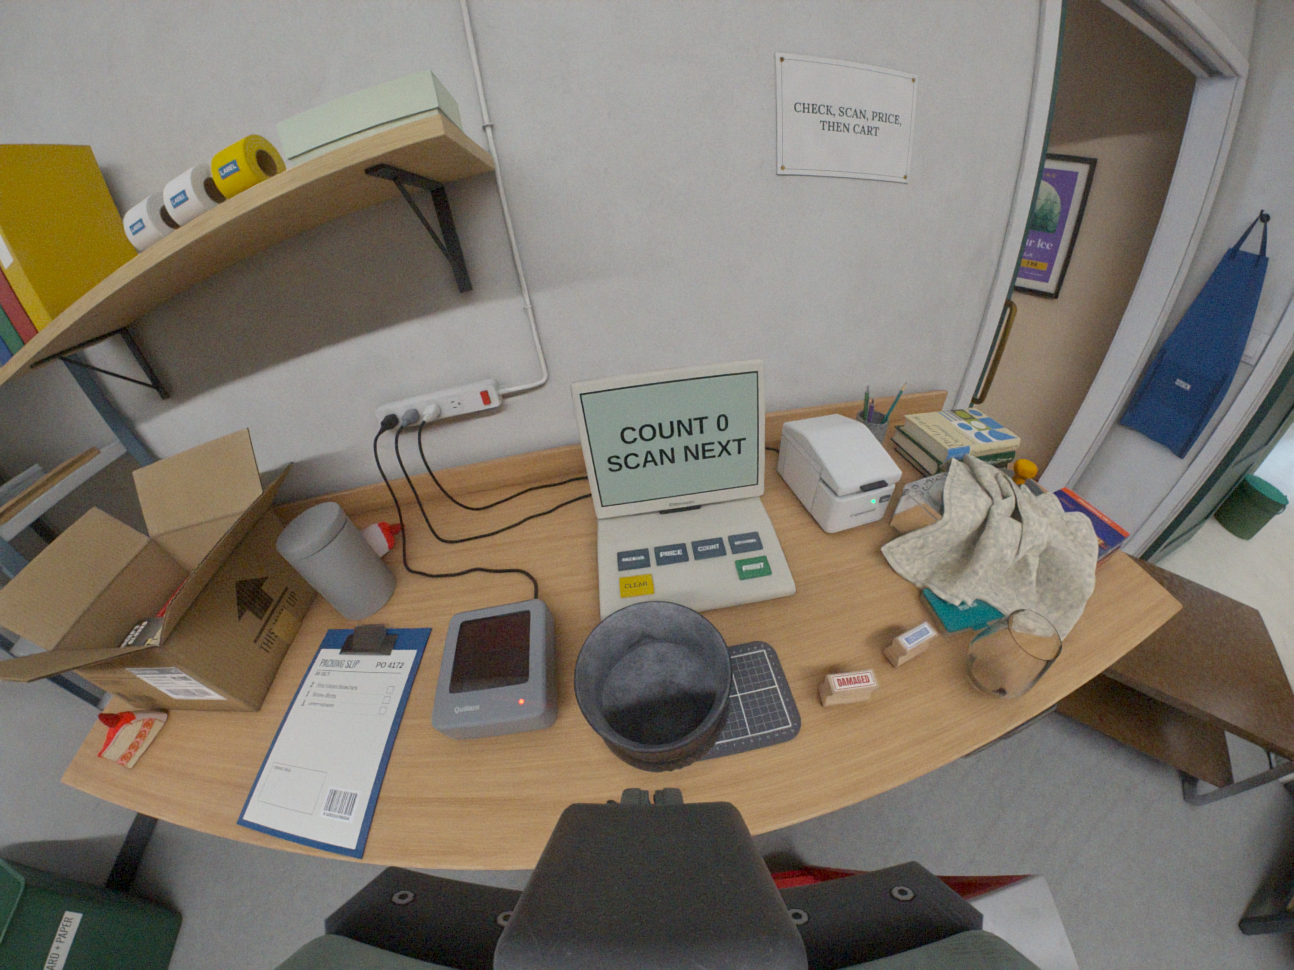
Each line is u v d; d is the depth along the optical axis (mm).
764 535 549
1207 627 551
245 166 269
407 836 290
